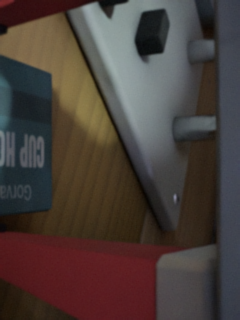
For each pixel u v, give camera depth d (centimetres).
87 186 26.3
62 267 10.7
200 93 48.7
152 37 28.4
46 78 18.5
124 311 9.4
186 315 8.2
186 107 38.8
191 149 45.2
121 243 11.3
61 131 24.0
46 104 18.5
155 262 9.0
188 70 39.6
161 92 33.3
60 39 24.0
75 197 25.1
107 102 28.0
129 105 28.2
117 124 29.1
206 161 50.3
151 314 9.0
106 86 27.0
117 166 30.0
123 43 27.5
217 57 7.0
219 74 6.9
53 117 23.3
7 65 16.2
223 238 6.9
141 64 30.0
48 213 22.7
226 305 6.8
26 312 20.9
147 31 28.8
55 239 12.1
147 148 30.6
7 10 12.7
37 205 17.8
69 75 24.8
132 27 28.8
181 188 37.1
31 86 17.5
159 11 29.4
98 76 26.6
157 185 32.6
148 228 34.5
